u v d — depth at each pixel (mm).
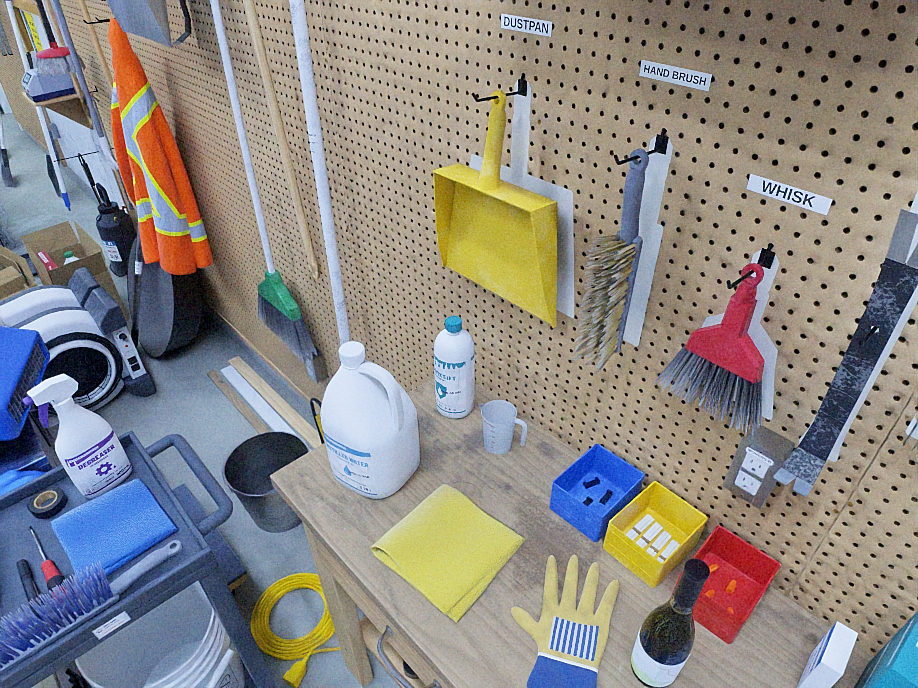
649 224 866
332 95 1332
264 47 1370
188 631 1555
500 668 881
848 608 887
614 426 1112
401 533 1025
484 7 914
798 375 792
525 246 1019
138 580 1017
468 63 996
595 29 794
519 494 1136
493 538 1043
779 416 841
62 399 1042
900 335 673
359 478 1091
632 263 858
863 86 596
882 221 637
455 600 952
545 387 1225
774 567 936
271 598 1860
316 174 1412
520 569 1011
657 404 1008
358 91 1253
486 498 1129
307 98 1302
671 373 956
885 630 853
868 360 667
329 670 1701
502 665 884
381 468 1068
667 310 909
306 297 1952
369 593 991
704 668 873
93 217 4093
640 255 902
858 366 680
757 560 956
